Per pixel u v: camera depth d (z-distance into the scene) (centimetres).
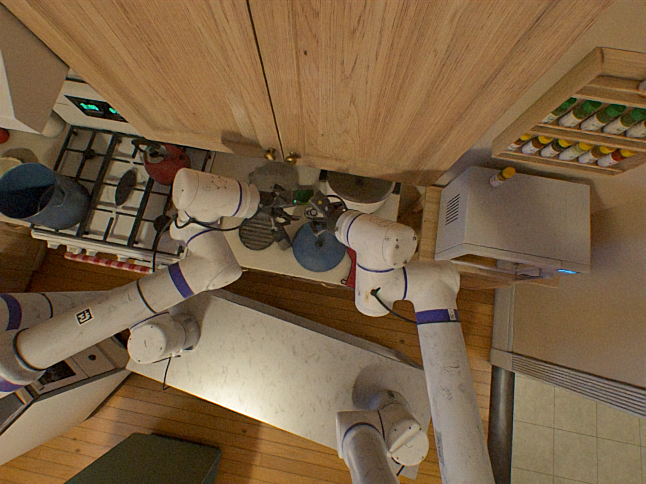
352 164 78.4
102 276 215.5
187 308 138.4
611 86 68.2
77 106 121.6
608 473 187.4
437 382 59.0
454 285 65.6
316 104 57.3
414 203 168.7
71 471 188.9
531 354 168.9
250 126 70.5
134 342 108.2
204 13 42.7
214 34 46.1
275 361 133.3
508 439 191.2
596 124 82.2
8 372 55.2
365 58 44.5
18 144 137.5
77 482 135.2
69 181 119.4
